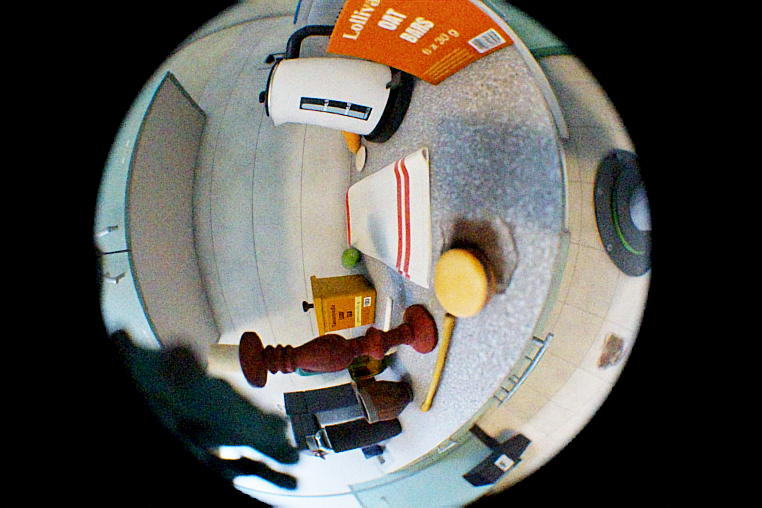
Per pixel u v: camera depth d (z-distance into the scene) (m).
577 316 0.348
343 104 0.195
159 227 0.173
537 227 0.084
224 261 0.397
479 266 0.119
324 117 0.217
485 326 0.127
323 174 0.476
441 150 0.166
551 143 0.058
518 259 0.100
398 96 0.189
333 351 0.156
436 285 0.164
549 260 0.076
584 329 0.282
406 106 0.203
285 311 0.503
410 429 0.225
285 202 0.449
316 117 0.215
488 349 0.119
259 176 0.402
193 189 0.310
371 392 0.222
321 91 0.171
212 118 0.274
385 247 0.309
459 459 0.405
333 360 0.151
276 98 0.161
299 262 0.498
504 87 0.072
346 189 0.513
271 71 0.126
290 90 0.157
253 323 0.461
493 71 0.072
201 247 0.355
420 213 0.210
